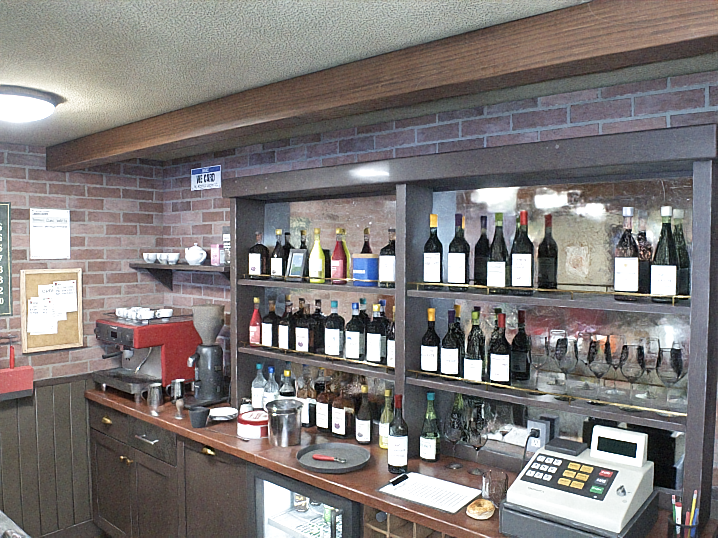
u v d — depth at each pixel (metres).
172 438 2.879
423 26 1.476
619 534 1.521
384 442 2.492
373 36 1.551
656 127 1.900
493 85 1.549
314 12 1.388
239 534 2.553
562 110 2.105
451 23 1.454
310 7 1.359
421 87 1.603
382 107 1.808
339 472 2.220
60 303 3.318
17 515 3.174
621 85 1.966
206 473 2.713
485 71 1.475
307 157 2.953
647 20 1.221
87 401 3.479
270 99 2.005
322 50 1.664
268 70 1.855
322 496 2.193
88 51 1.649
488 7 1.351
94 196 3.482
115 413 3.260
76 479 3.431
